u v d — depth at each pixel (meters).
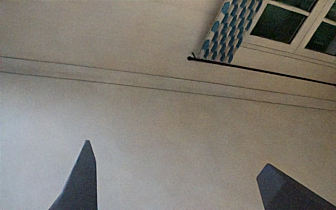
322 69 3.621
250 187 2.681
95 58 2.815
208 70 3.216
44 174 2.118
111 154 2.424
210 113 3.137
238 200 2.546
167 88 3.147
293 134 3.392
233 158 2.840
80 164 0.119
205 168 2.653
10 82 2.528
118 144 2.509
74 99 2.654
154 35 2.814
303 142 3.363
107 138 2.510
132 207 2.191
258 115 3.391
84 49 2.730
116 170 2.346
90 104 2.680
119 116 2.705
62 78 2.763
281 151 3.134
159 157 2.565
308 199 0.142
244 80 3.425
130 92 2.943
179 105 3.057
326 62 3.570
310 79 3.536
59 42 2.627
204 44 2.902
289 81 3.609
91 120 2.572
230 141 2.973
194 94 3.245
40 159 2.181
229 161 2.799
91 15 2.549
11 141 2.187
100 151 2.407
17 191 1.968
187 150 2.717
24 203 1.934
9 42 2.505
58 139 2.343
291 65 3.454
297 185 0.152
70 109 2.570
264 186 0.166
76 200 0.099
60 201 0.096
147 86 3.065
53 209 0.092
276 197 0.158
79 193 0.103
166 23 2.766
